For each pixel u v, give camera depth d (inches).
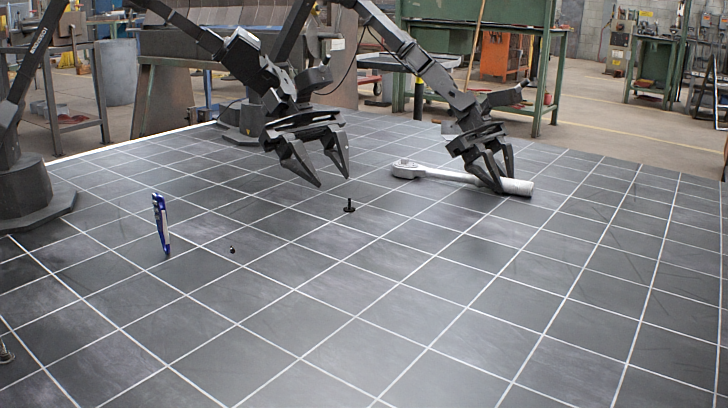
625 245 27.17
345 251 25.90
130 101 206.82
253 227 28.28
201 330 19.28
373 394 16.40
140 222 28.45
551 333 19.64
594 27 454.02
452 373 17.44
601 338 19.28
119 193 32.66
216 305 20.95
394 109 192.73
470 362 18.01
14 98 26.60
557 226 29.41
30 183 27.91
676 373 17.13
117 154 41.07
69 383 15.87
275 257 25.09
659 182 37.77
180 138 45.96
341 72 86.24
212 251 25.45
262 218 29.47
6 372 15.95
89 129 165.66
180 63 95.88
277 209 30.77
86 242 25.82
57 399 15.09
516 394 16.43
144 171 36.98
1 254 24.04
